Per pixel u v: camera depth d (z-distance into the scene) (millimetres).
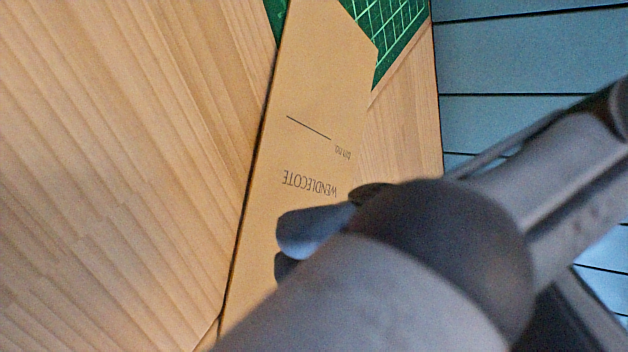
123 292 164
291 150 249
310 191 274
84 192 146
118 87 153
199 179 193
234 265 217
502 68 482
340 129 301
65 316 144
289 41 235
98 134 148
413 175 492
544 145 54
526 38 449
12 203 127
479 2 449
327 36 270
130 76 157
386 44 370
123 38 153
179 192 183
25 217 130
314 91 264
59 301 142
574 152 52
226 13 198
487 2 445
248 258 225
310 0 248
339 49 286
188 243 191
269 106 226
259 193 227
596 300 61
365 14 326
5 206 125
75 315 148
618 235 547
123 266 163
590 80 444
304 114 257
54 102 134
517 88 488
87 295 151
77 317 148
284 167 245
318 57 263
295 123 250
